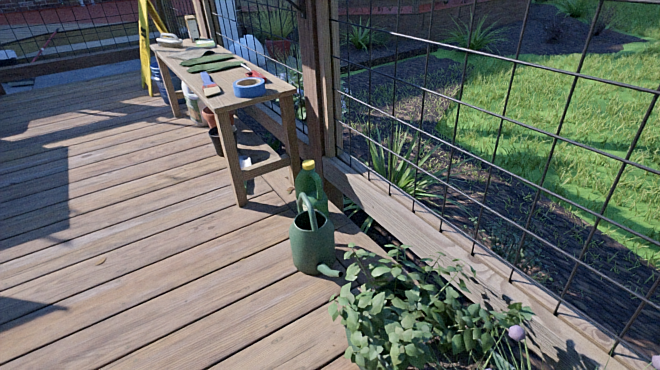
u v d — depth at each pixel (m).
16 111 2.352
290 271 1.071
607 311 1.342
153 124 2.053
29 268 1.139
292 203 1.353
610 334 0.626
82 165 1.691
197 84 1.315
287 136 1.320
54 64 2.750
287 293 1.004
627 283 1.432
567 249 1.608
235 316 0.950
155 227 1.277
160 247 1.189
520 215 1.820
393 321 0.646
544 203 1.894
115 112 2.243
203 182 1.510
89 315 0.978
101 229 1.290
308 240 0.985
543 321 0.701
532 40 4.766
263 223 1.264
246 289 1.023
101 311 0.986
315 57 1.104
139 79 2.813
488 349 0.633
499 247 1.312
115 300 1.016
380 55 4.291
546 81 3.393
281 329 0.911
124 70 4.427
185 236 1.228
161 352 0.875
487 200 1.931
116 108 2.302
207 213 1.330
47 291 1.056
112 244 1.214
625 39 4.625
